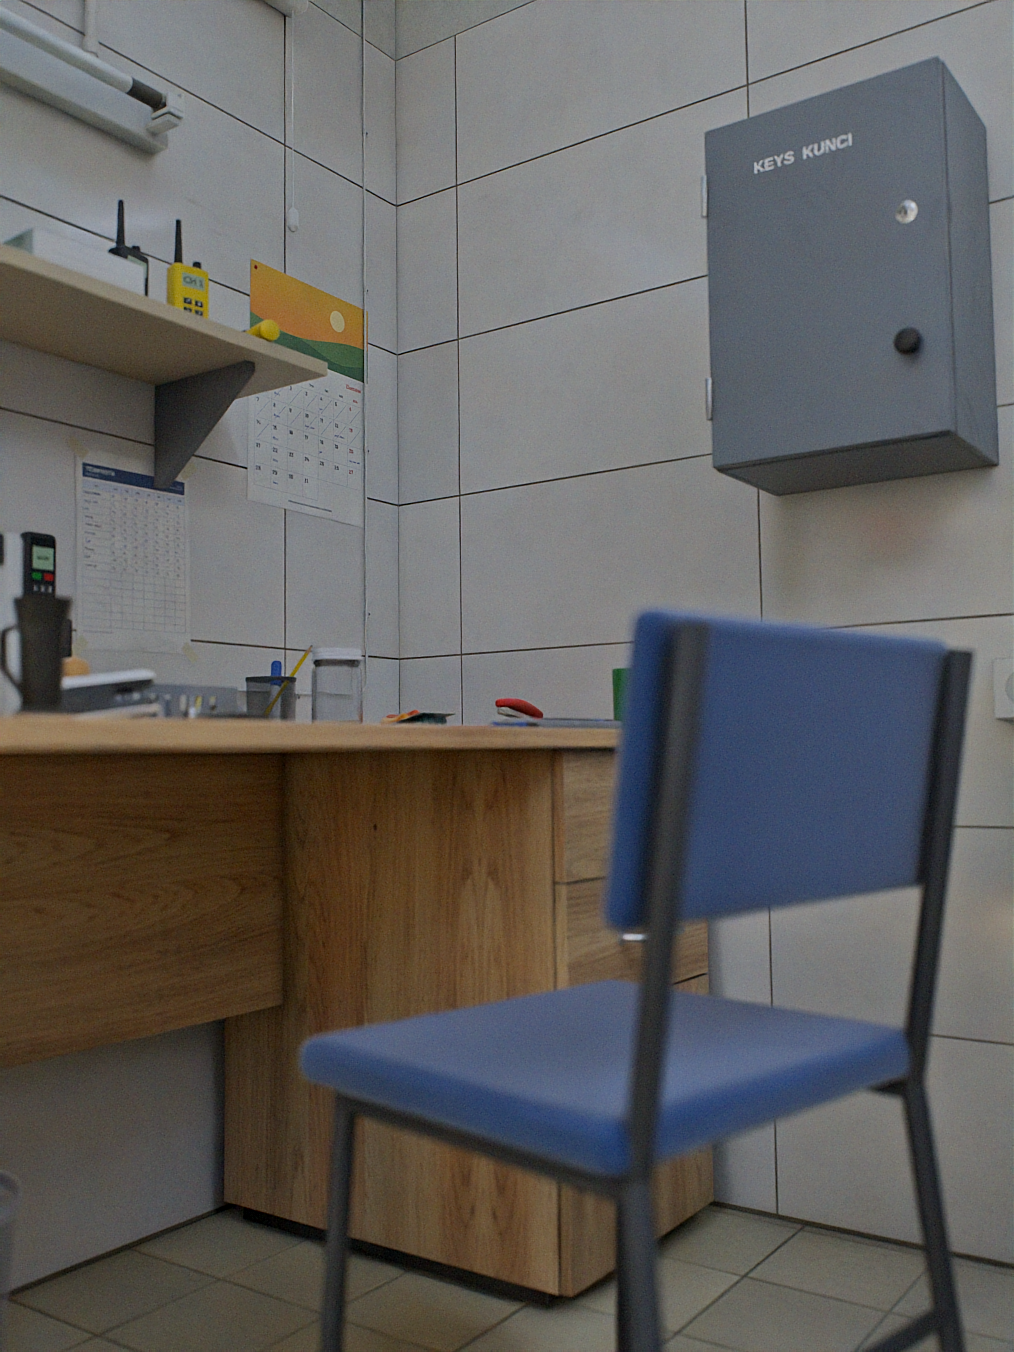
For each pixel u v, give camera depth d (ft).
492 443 7.494
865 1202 5.983
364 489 7.622
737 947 6.426
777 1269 5.625
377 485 7.743
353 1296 5.399
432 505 7.739
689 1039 3.443
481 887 5.481
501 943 5.405
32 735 3.120
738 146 5.788
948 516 5.913
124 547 6.137
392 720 6.580
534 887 5.321
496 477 7.464
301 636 7.129
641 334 6.934
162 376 6.184
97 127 6.121
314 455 7.285
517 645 7.316
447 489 7.676
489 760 5.490
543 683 7.198
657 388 6.859
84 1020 5.203
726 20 6.722
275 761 6.177
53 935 5.102
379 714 7.653
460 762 5.581
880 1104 5.965
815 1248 5.858
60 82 5.832
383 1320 5.164
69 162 5.988
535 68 7.443
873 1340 4.933
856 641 3.176
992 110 5.886
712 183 5.857
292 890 6.142
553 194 7.323
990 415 5.687
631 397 6.952
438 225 7.820
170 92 6.118
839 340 5.460
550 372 7.275
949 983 5.807
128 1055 6.015
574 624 7.095
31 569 5.566
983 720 5.777
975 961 5.745
